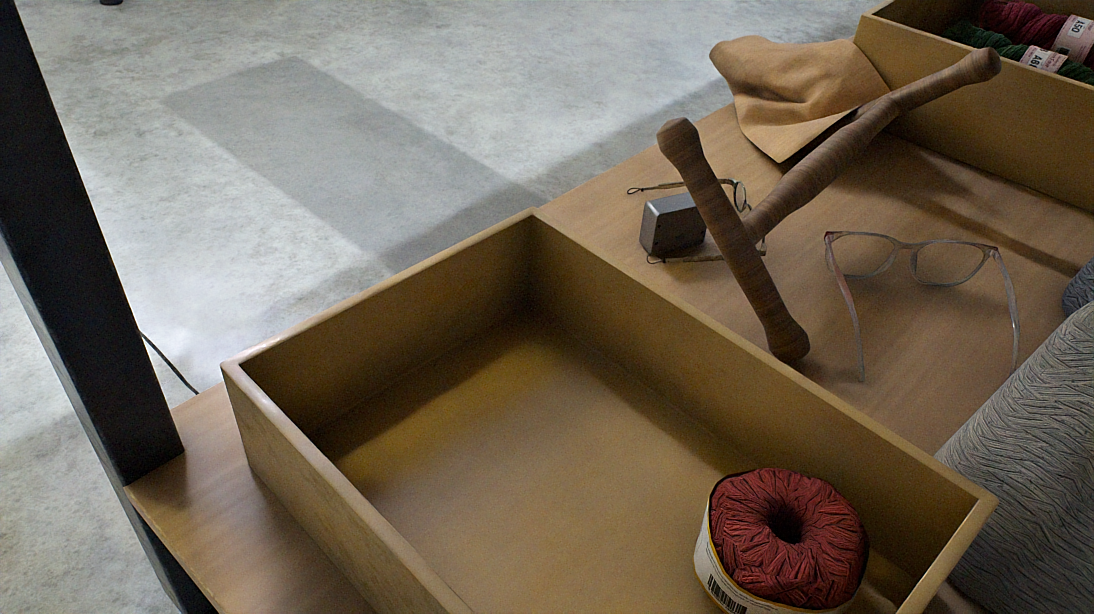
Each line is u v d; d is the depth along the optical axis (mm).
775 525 436
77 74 1281
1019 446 419
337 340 491
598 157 1189
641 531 474
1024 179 810
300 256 974
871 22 836
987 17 1050
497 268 571
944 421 566
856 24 1641
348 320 488
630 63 1437
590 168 1164
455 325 570
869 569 465
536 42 1480
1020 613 444
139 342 442
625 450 519
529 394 550
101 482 719
